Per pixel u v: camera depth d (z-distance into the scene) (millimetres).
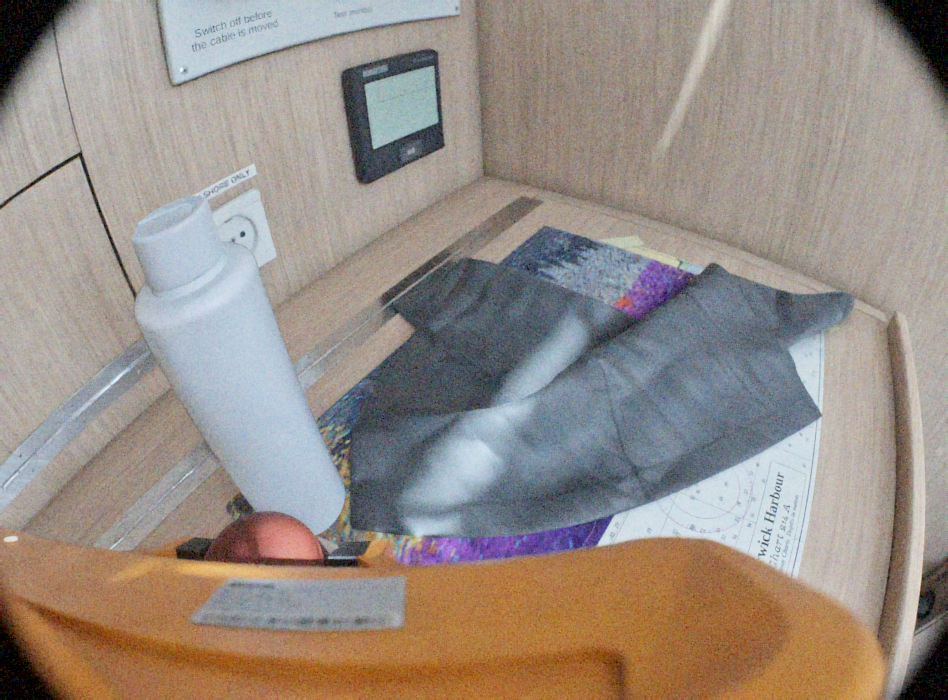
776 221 385
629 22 351
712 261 408
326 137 354
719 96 348
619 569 69
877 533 198
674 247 426
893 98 237
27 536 74
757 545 210
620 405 270
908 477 205
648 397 277
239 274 143
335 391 308
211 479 257
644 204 466
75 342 233
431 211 492
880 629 155
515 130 500
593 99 425
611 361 277
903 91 226
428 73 393
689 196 430
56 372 225
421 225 470
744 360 295
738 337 314
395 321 359
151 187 247
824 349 315
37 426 218
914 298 319
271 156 319
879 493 217
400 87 374
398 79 367
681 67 352
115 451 271
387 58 353
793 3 247
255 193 313
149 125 226
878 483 222
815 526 211
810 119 305
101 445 271
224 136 278
